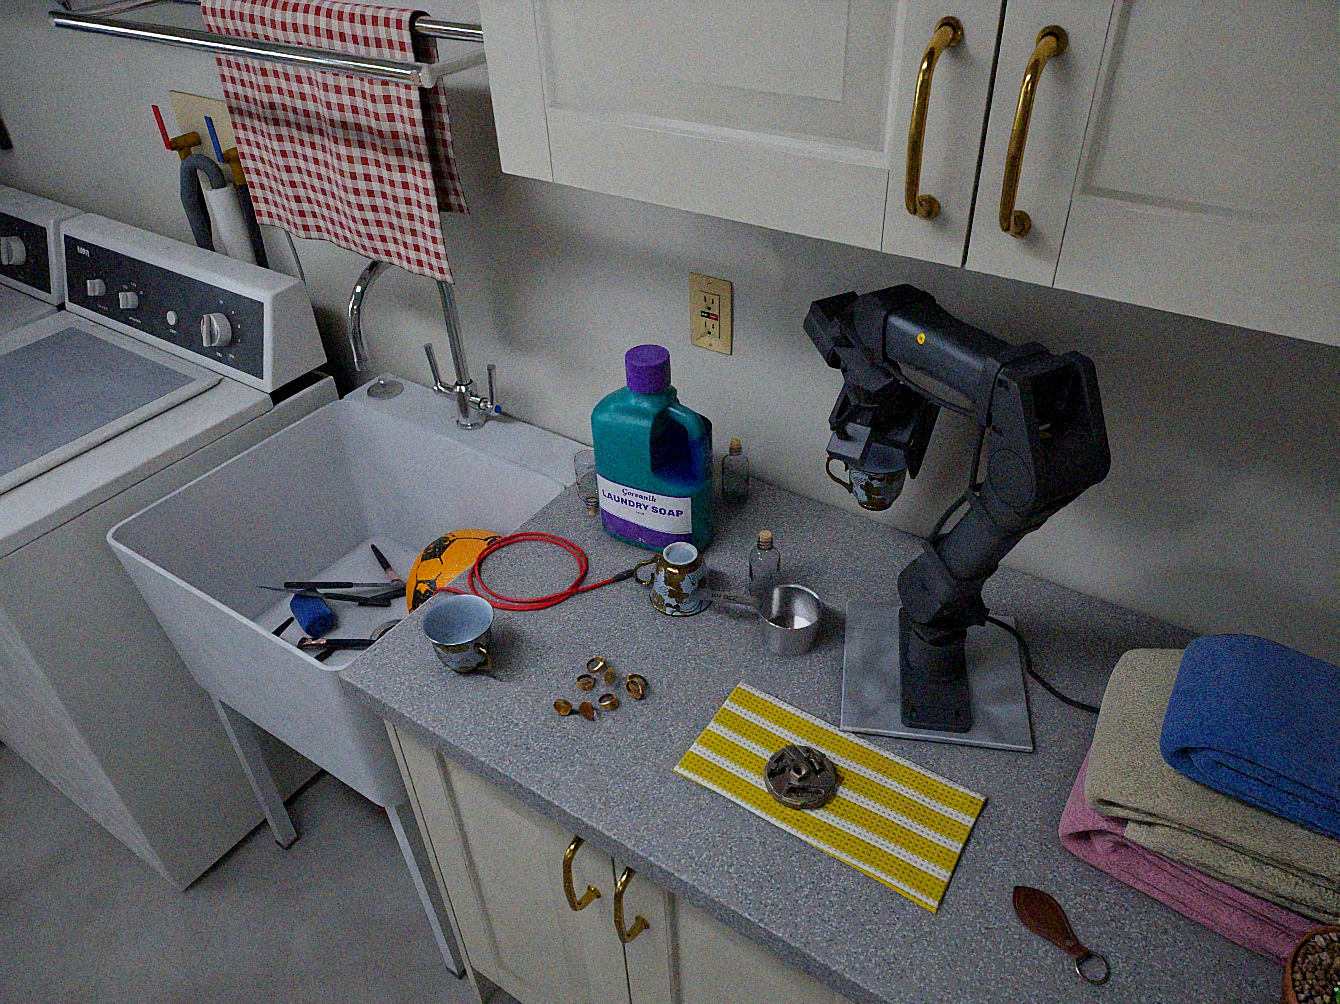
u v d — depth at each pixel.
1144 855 0.904
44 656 1.524
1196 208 0.663
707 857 0.964
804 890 0.933
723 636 1.209
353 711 1.314
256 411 1.710
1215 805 0.847
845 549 1.336
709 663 1.174
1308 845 0.813
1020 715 1.080
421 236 1.313
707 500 1.298
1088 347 1.093
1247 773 0.822
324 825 2.066
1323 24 0.571
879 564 1.308
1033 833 0.974
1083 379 0.832
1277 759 0.810
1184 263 0.682
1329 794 0.790
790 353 1.333
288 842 2.018
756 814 1.002
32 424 1.634
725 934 1.055
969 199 0.744
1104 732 0.951
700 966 1.130
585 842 1.126
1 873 2.000
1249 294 0.669
